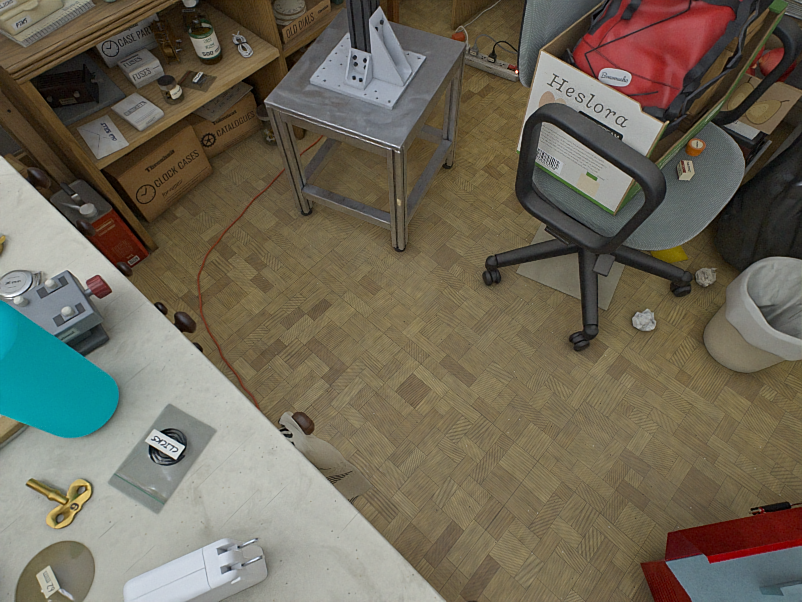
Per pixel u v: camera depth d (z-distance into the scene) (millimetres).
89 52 1620
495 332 1560
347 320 1587
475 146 1930
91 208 1478
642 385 1475
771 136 1927
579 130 968
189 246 1728
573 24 1051
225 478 482
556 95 1056
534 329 1563
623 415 1434
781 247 1464
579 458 1379
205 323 1582
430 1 2360
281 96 1381
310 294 1633
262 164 1901
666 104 1008
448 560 1267
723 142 1254
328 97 1377
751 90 1339
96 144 1424
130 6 1225
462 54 1480
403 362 1517
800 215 1376
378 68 1363
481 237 1730
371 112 1348
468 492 1341
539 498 1333
